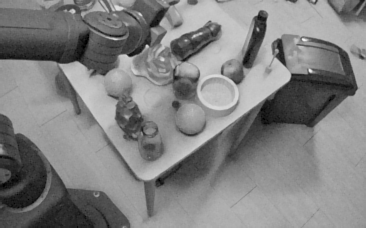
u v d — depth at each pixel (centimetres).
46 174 72.2
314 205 159.9
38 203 68.4
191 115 89.6
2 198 60.3
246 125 139.1
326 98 155.8
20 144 65.9
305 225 154.2
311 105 163.0
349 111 191.6
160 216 152.3
